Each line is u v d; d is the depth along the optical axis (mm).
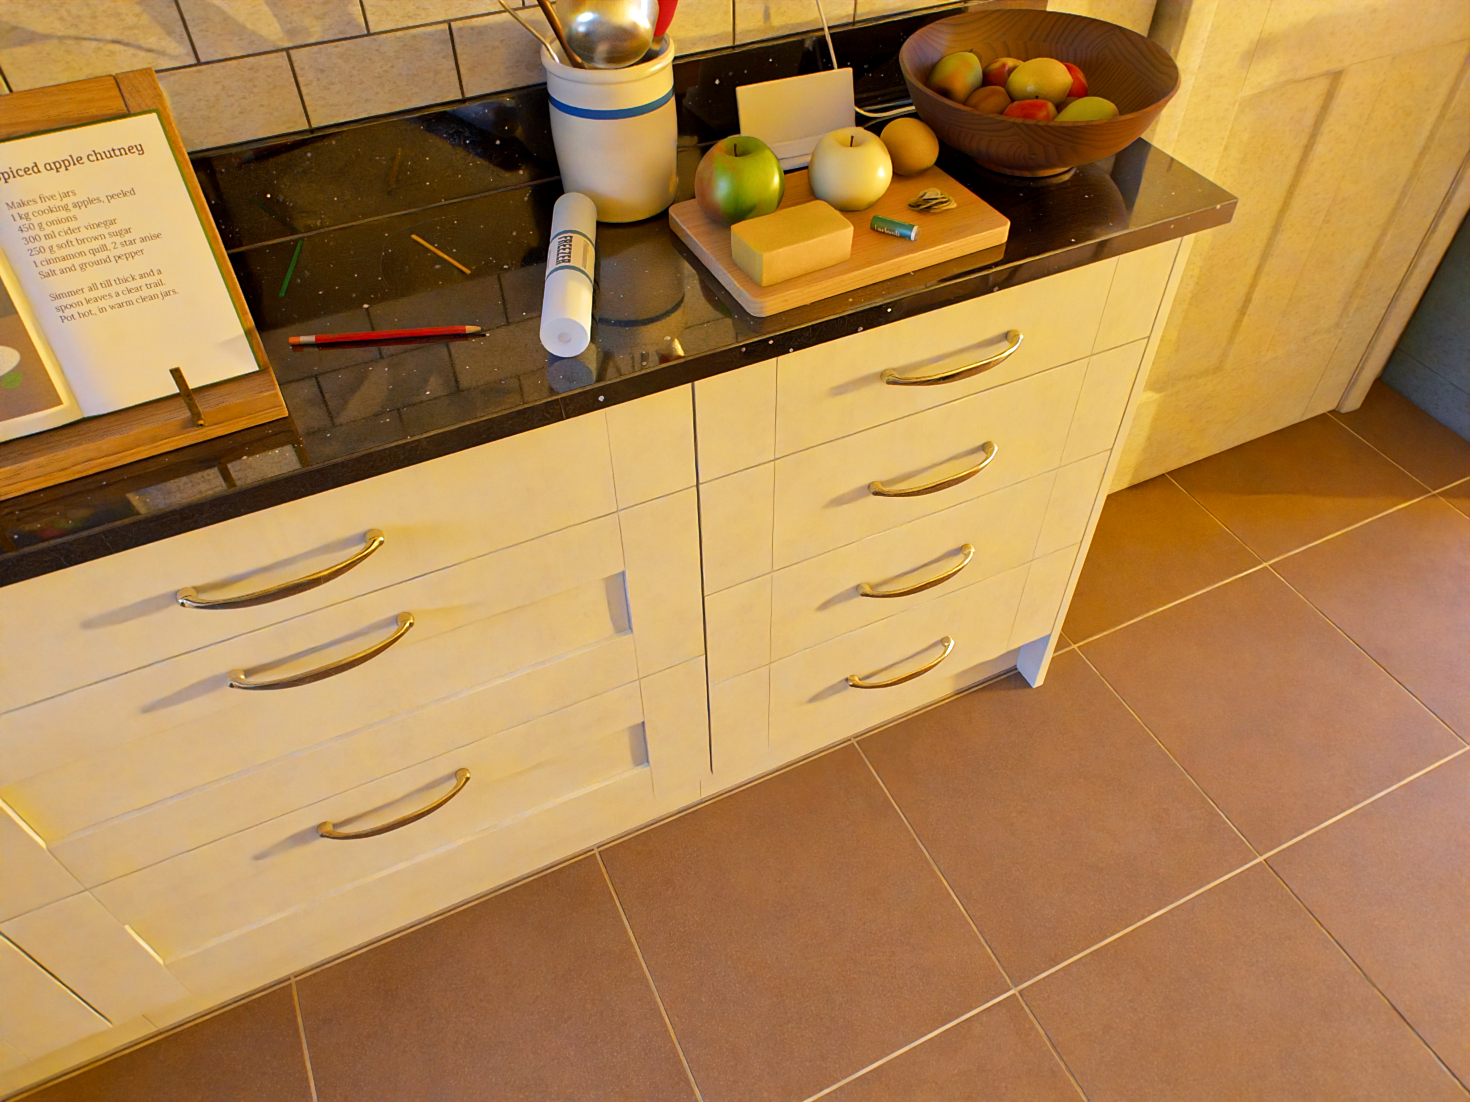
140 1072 1396
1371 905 1547
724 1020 1439
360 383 930
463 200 1149
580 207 1055
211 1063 1403
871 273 1024
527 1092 1377
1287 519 2091
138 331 866
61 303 835
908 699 1748
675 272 1050
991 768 1706
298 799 1160
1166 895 1559
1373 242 1965
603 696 1281
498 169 1146
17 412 847
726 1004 1453
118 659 929
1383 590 1963
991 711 1782
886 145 1116
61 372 858
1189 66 1435
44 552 802
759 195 1030
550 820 1414
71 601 869
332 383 930
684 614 1244
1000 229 1069
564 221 1034
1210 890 1564
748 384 1043
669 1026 1435
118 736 987
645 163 1067
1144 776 1695
